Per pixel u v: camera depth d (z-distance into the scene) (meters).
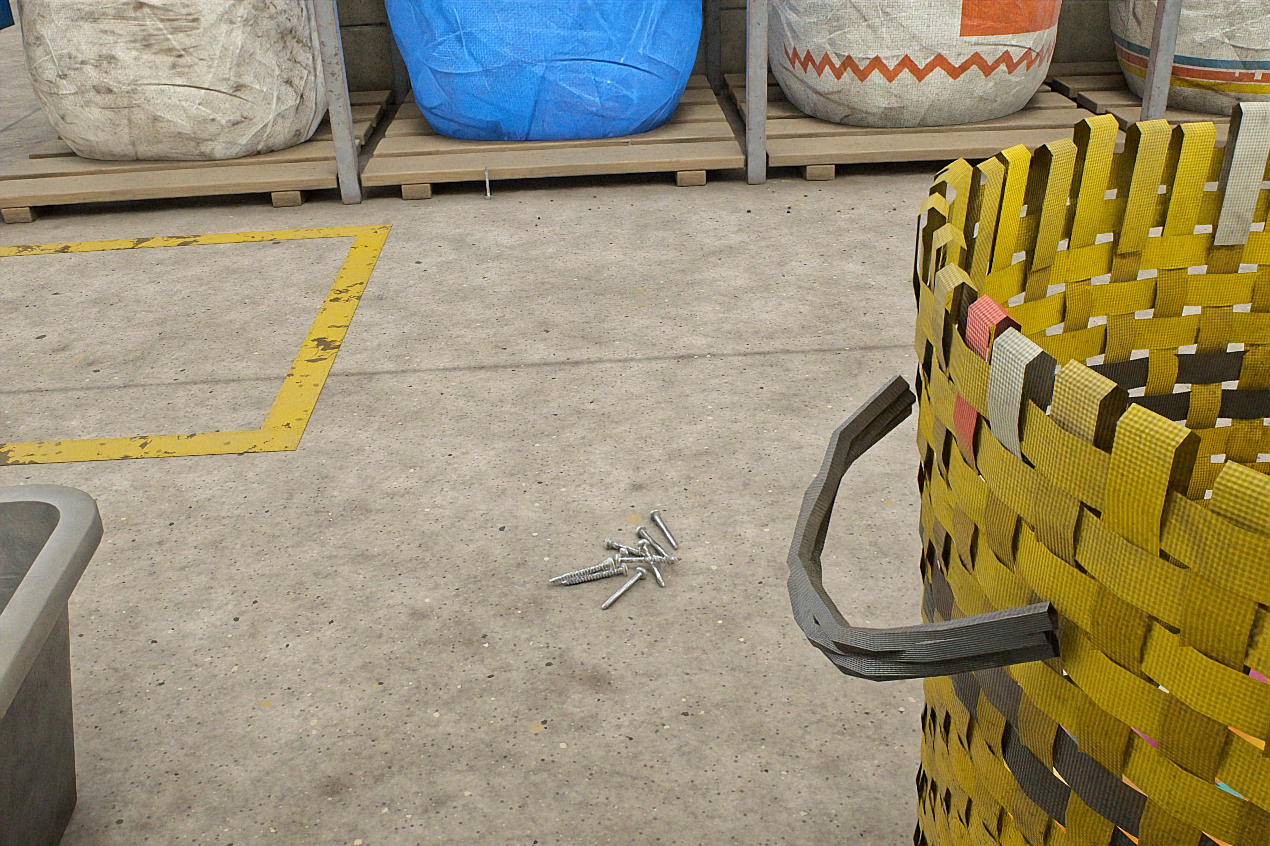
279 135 1.700
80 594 0.813
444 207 1.572
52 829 0.594
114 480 0.954
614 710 0.693
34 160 1.738
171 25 1.558
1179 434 0.218
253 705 0.706
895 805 0.619
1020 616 0.261
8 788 0.529
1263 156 0.424
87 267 1.418
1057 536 0.256
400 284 1.324
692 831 0.609
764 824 0.611
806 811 0.618
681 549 0.840
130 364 1.157
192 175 1.620
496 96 1.648
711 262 1.351
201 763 0.663
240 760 0.665
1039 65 1.714
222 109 1.629
